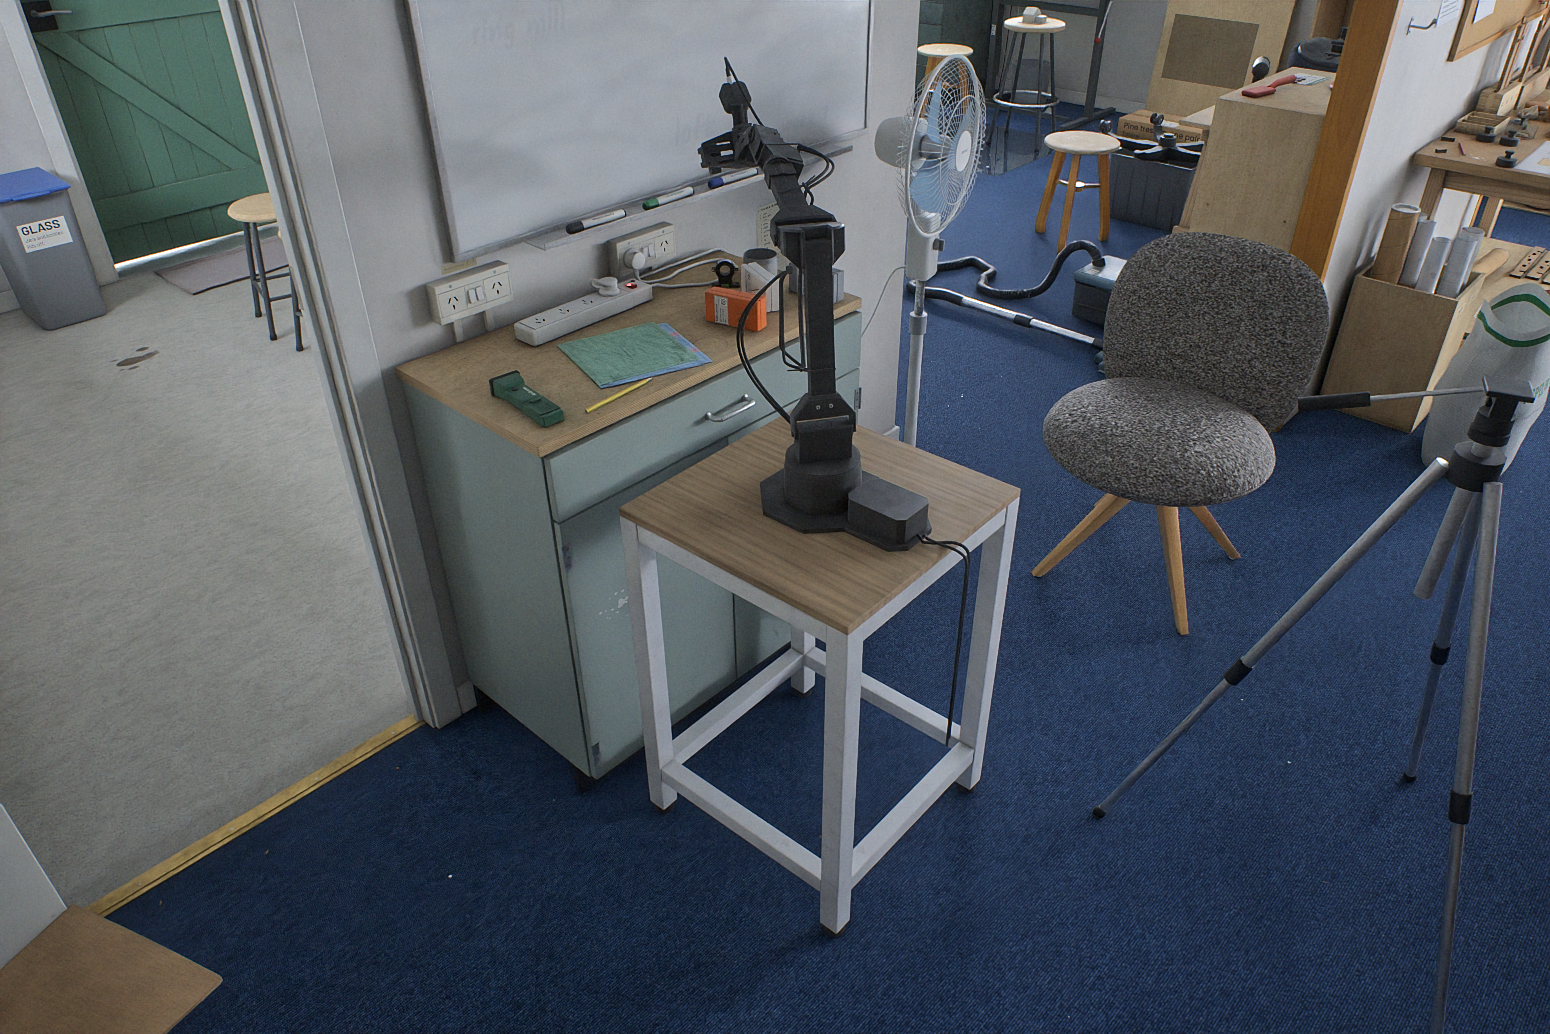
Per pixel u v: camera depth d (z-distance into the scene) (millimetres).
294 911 2000
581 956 1923
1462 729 1596
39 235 3986
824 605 1577
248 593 2791
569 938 1954
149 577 2849
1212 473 2377
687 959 1918
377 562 2158
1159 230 5046
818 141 2580
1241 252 2562
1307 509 3103
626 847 2121
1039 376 3803
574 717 2091
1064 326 4153
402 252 1901
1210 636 2642
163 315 4266
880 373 3181
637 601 1884
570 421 1791
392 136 1807
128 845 2125
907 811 2018
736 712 2254
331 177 1742
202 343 4049
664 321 2123
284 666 2559
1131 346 2740
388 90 1772
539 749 2338
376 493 2047
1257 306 2546
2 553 2939
